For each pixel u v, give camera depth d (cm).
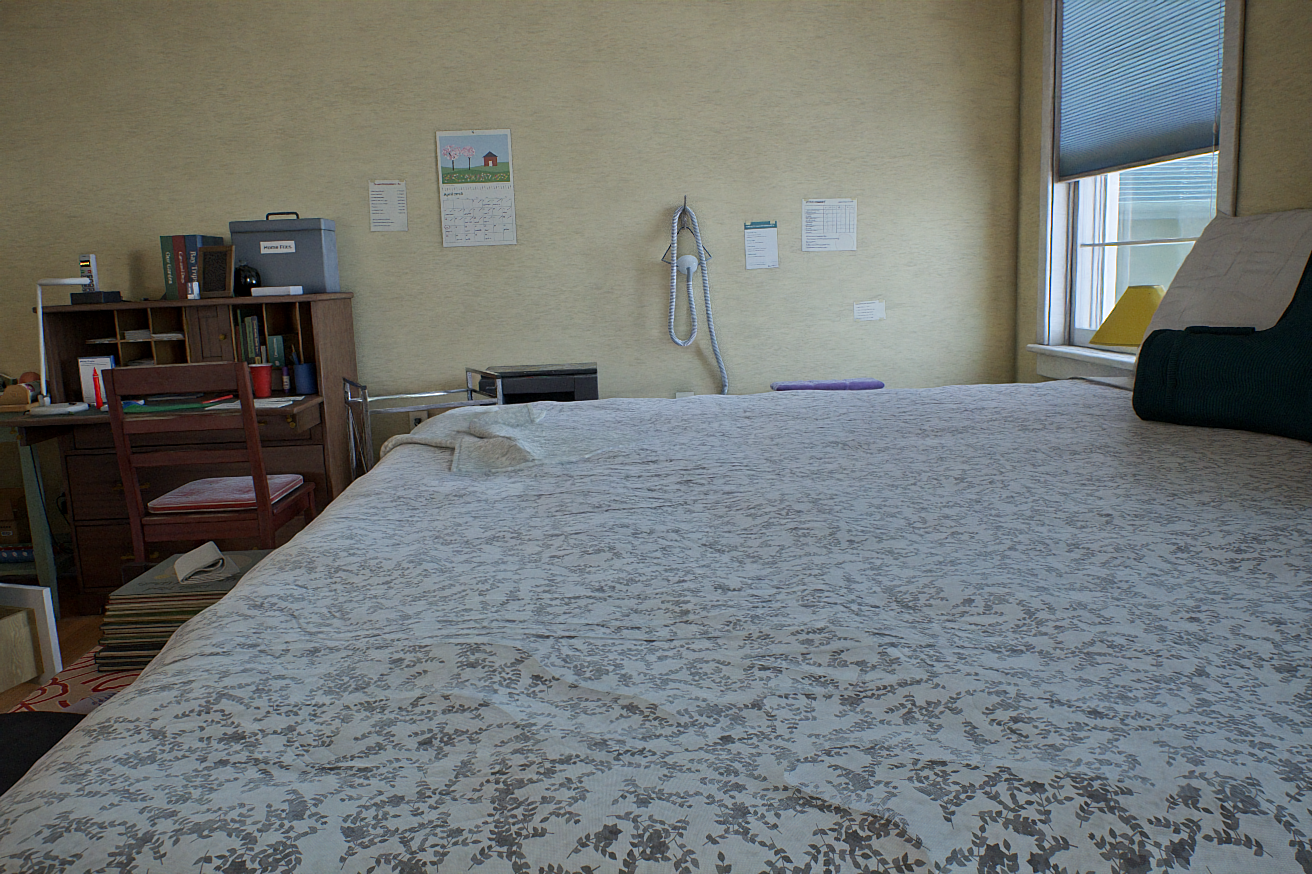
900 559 100.0
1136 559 96.5
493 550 109.1
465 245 369.4
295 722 67.2
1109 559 96.8
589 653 77.5
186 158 358.7
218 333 344.1
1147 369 173.5
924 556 100.2
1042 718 62.8
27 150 354.9
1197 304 210.1
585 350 379.1
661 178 369.6
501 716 67.0
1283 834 50.5
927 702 66.8
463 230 368.5
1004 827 51.5
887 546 104.2
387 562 104.1
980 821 52.0
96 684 154.4
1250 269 198.0
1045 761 57.2
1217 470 135.9
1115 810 52.1
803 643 77.5
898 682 69.8
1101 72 314.3
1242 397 159.9
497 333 376.1
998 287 383.8
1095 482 130.3
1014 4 365.8
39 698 149.3
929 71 368.3
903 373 387.6
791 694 69.0
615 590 93.6
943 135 372.7
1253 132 239.3
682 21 360.4
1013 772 56.0
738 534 112.1
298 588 97.5
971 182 376.3
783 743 62.6
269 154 360.2
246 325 344.9
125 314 346.7
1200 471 135.6
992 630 79.9
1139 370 174.3
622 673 73.5
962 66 368.7
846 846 51.0
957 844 50.7
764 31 362.6
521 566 102.1
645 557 104.2
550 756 60.1
